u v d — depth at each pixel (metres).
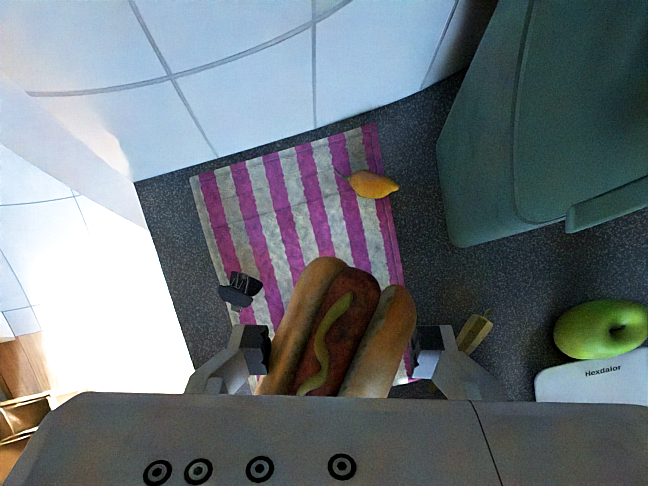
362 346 0.140
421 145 0.438
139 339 1.411
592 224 0.273
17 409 1.297
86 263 1.357
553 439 0.100
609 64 0.255
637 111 0.260
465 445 0.100
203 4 0.281
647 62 0.259
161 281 1.362
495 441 0.100
